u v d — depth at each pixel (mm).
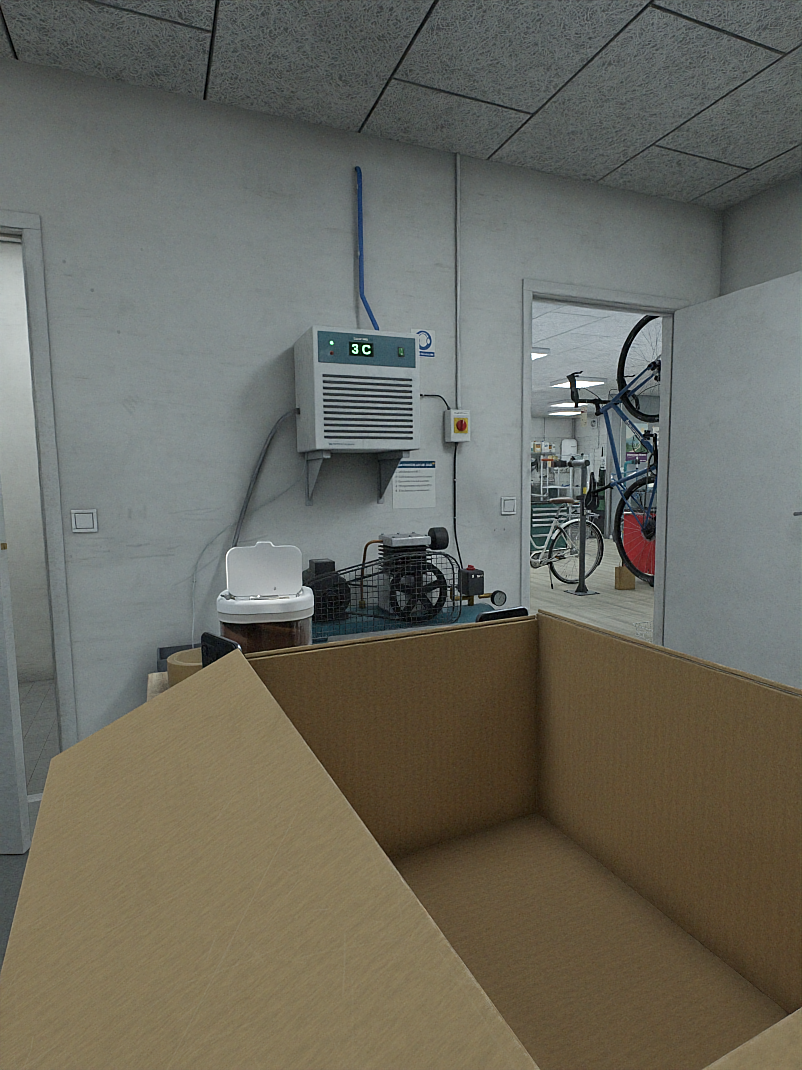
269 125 2346
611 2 1808
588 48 2003
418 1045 139
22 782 1941
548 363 7731
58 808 322
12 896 1756
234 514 2429
